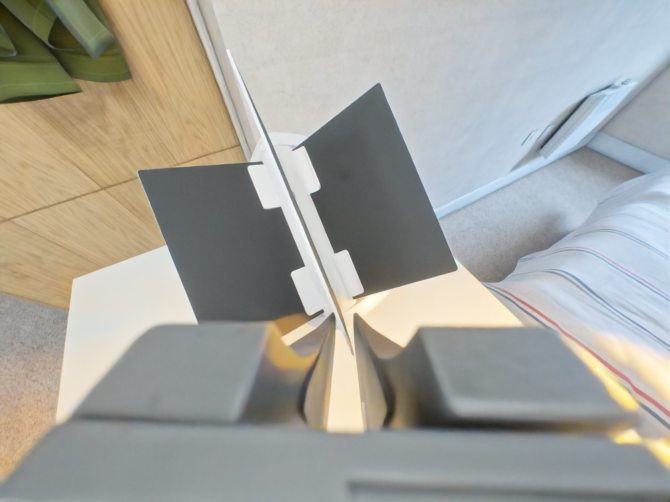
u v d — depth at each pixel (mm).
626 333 588
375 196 195
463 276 466
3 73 336
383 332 397
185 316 407
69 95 454
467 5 533
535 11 652
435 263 183
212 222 185
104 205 626
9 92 348
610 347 565
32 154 480
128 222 697
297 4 379
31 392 978
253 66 413
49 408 947
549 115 1272
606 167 2039
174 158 648
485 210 1687
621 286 663
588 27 838
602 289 657
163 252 487
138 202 673
